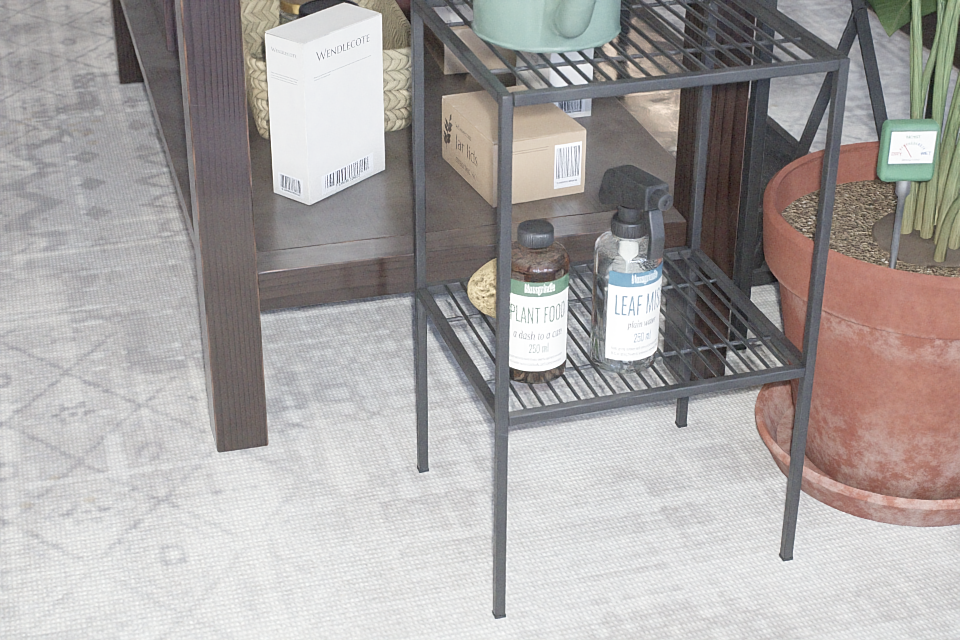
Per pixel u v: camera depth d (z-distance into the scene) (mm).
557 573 1601
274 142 1829
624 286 1458
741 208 1898
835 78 1385
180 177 1898
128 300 2077
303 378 1915
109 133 2544
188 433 1813
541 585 1584
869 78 1854
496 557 1506
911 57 1590
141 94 2686
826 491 1673
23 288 2103
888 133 1495
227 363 1722
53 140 2520
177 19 1582
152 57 2240
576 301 1633
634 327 1477
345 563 1612
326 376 1919
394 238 1763
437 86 2150
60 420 1834
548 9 1351
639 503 1702
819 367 1646
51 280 2123
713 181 1778
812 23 3007
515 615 1545
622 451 1786
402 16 2064
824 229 1448
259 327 1713
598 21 1380
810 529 1665
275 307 1718
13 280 2122
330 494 1713
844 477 1701
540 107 1888
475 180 1864
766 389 1813
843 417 1655
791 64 1362
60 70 2781
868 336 1574
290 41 1753
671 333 1896
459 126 1880
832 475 1714
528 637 1518
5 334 2000
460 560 1617
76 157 2463
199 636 1516
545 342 1464
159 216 2289
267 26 2201
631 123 2044
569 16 1302
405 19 2053
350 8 1840
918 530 1663
